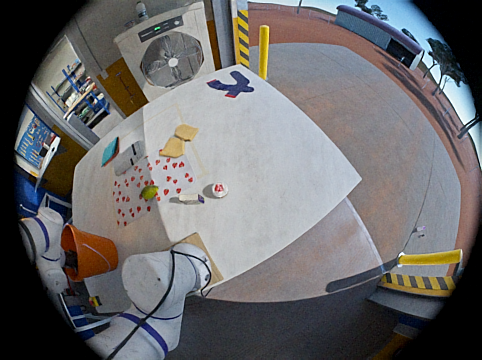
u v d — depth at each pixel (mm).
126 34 473
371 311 751
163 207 565
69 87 1316
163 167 642
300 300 983
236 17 1038
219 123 743
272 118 750
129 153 657
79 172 657
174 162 651
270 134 705
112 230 504
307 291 1019
